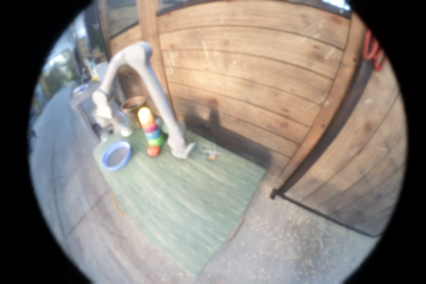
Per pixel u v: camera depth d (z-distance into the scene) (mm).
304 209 870
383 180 313
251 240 753
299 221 808
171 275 564
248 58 534
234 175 529
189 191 480
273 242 726
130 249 650
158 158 588
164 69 899
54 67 5158
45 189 768
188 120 1166
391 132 225
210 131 1078
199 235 368
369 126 297
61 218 626
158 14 563
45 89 3908
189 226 388
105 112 390
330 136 438
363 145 349
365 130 317
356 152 387
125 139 678
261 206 929
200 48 628
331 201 629
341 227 687
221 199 459
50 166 1042
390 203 291
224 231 378
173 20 565
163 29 644
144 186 485
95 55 1514
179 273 582
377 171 331
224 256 681
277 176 939
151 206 429
